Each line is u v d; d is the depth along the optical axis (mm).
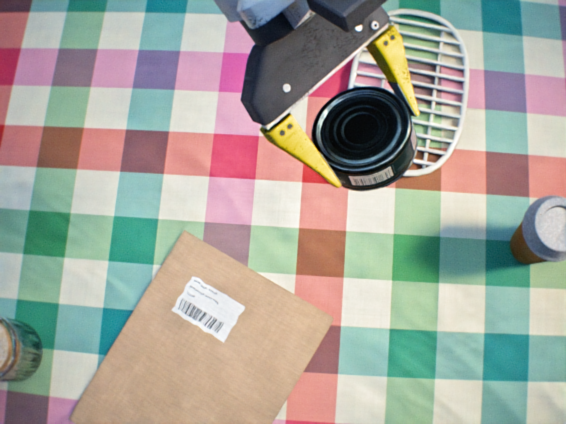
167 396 820
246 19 435
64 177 892
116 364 830
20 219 879
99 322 846
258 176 890
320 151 565
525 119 906
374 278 857
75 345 839
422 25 928
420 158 894
